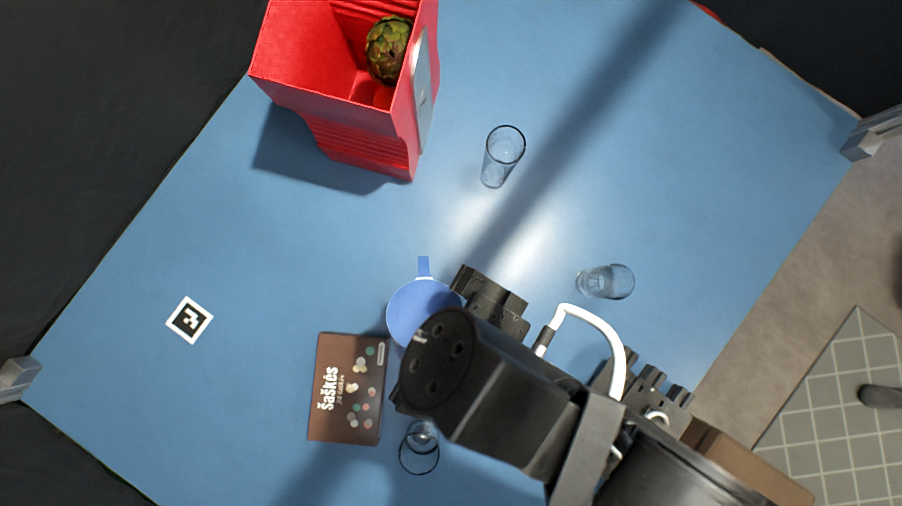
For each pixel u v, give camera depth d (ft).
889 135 2.269
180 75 2.111
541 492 2.345
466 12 2.454
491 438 0.548
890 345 5.360
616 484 0.570
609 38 2.449
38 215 1.922
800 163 2.420
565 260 2.397
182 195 2.410
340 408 2.249
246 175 2.415
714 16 3.058
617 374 0.756
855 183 5.463
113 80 1.816
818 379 5.343
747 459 4.047
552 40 2.448
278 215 2.406
